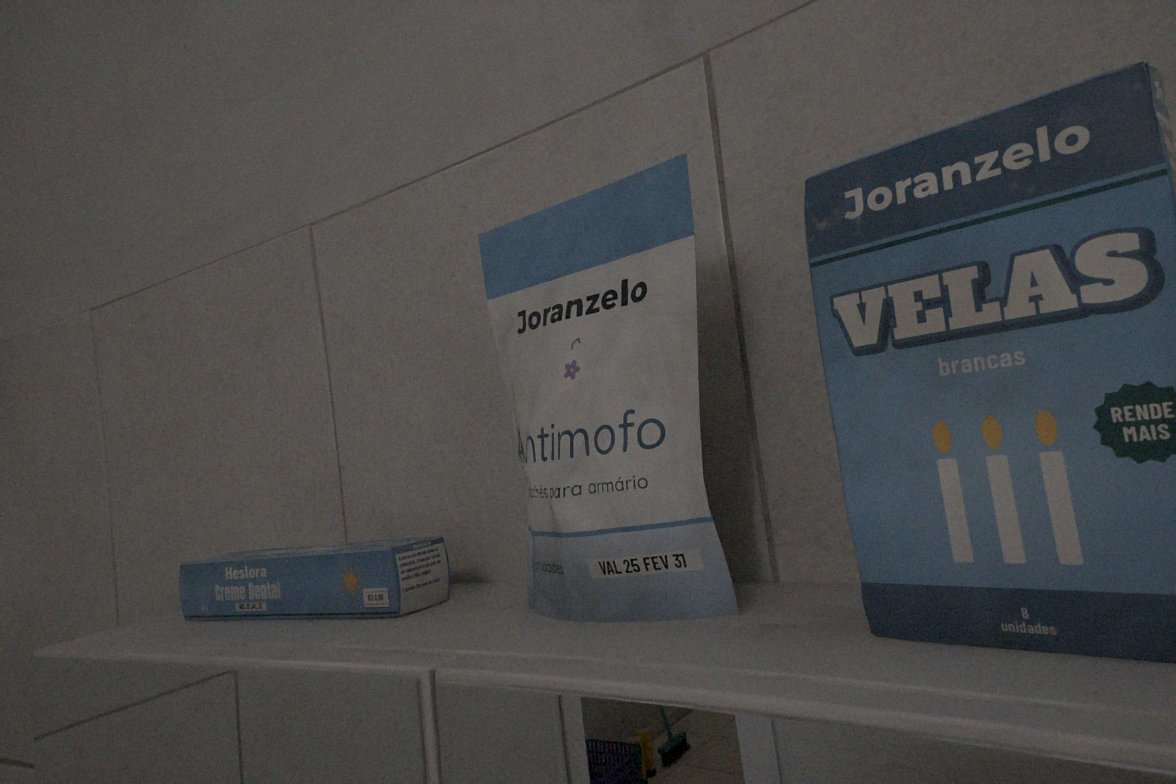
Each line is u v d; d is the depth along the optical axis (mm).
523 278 363
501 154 445
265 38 574
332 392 538
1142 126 210
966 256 233
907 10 321
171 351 648
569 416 322
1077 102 218
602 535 311
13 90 793
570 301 336
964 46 309
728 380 368
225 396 608
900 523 247
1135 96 212
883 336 247
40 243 781
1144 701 188
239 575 449
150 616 675
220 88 608
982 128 230
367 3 512
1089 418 217
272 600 434
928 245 239
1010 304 227
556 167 423
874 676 219
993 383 230
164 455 659
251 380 589
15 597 814
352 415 527
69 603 753
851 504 256
